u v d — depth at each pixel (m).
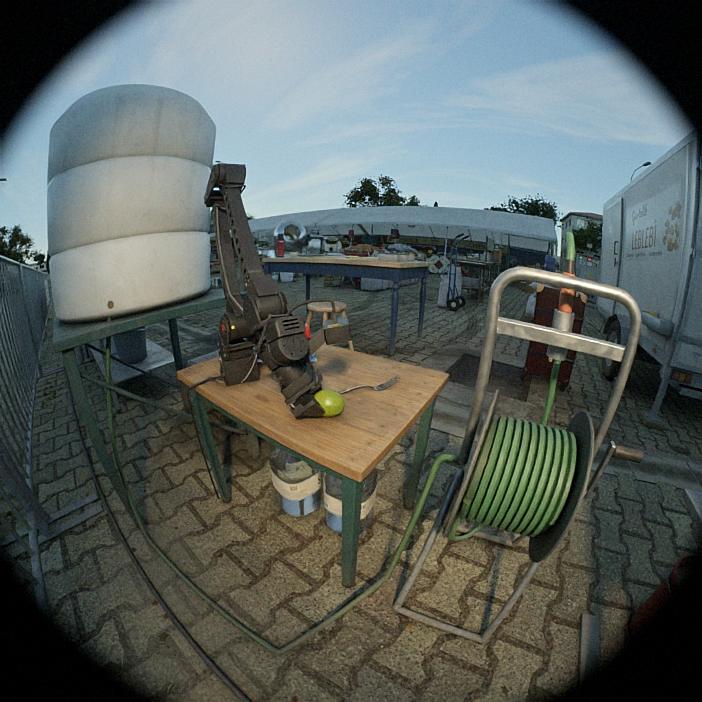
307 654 0.440
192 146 0.696
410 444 1.377
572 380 2.012
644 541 0.557
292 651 0.444
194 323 3.473
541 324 1.839
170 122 0.581
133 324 0.673
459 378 2.101
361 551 0.797
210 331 3.134
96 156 0.476
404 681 0.368
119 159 0.520
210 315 3.867
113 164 0.512
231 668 0.369
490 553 0.735
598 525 0.710
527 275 0.400
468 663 0.389
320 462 0.495
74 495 0.746
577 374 2.126
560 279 0.370
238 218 0.584
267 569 0.702
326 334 0.530
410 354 2.558
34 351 1.579
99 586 0.460
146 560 0.614
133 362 1.645
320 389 0.626
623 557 0.539
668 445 1.007
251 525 0.868
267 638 0.471
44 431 1.051
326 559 0.762
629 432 1.222
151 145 0.567
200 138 0.719
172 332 1.412
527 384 1.975
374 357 0.932
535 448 0.442
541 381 2.017
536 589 0.553
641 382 1.882
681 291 0.967
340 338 0.534
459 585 0.636
